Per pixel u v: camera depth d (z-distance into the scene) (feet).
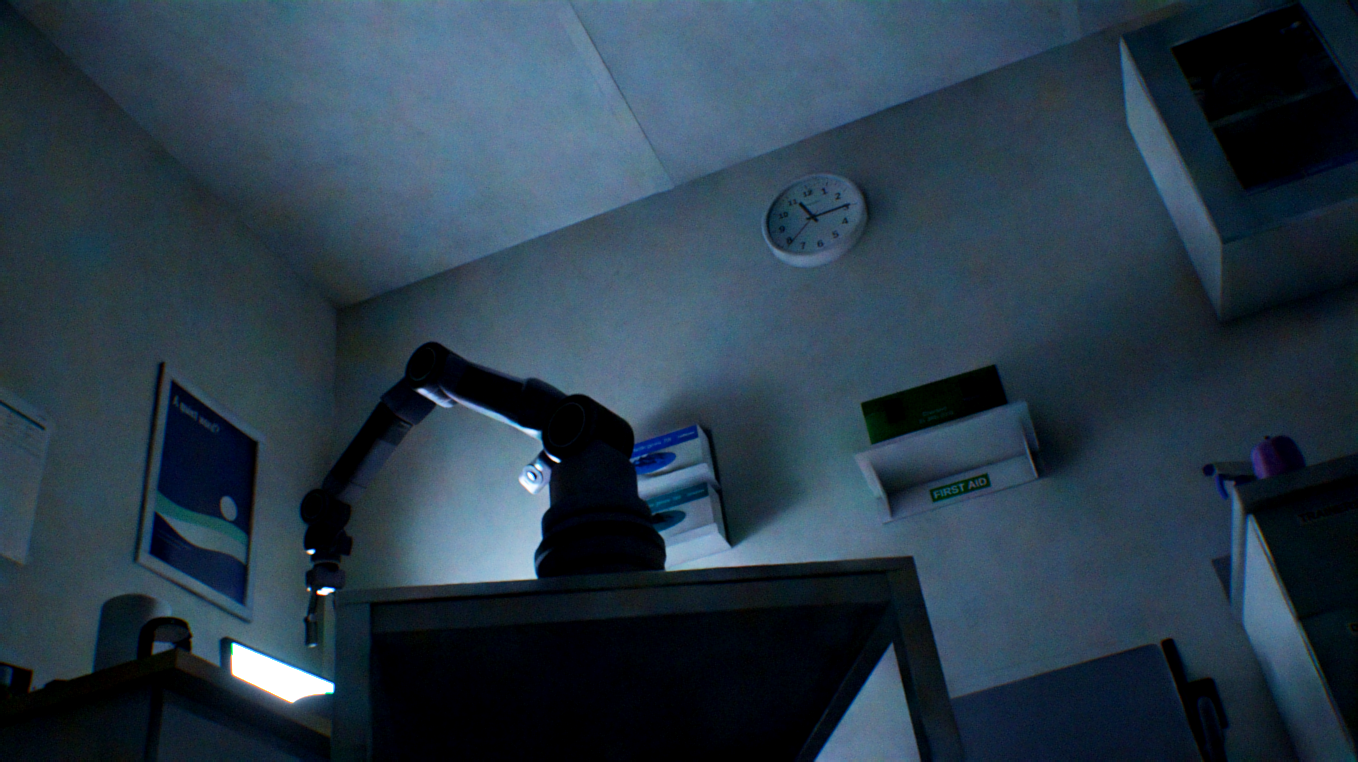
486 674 4.410
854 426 8.594
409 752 4.980
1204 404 7.749
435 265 10.821
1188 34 8.071
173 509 8.127
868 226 9.415
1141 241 8.486
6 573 6.674
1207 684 5.557
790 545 8.320
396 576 9.413
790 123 9.940
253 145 9.426
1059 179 8.987
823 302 9.217
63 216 8.003
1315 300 7.819
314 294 10.861
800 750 5.288
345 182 9.865
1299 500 5.738
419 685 4.417
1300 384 7.588
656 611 3.925
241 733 5.010
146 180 8.992
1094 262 8.540
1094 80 9.314
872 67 9.556
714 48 9.206
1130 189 8.725
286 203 9.975
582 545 4.817
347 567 9.632
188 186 9.489
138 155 8.992
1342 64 7.536
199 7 8.358
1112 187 8.787
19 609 6.683
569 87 9.342
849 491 8.358
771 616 4.038
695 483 8.615
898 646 4.011
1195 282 8.185
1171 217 8.493
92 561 7.311
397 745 4.896
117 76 8.742
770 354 9.159
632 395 9.442
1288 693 6.238
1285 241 7.333
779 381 9.010
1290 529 5.641
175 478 8.244
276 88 9.005
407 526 9.615
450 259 10.781
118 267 8.380
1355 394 7.435
